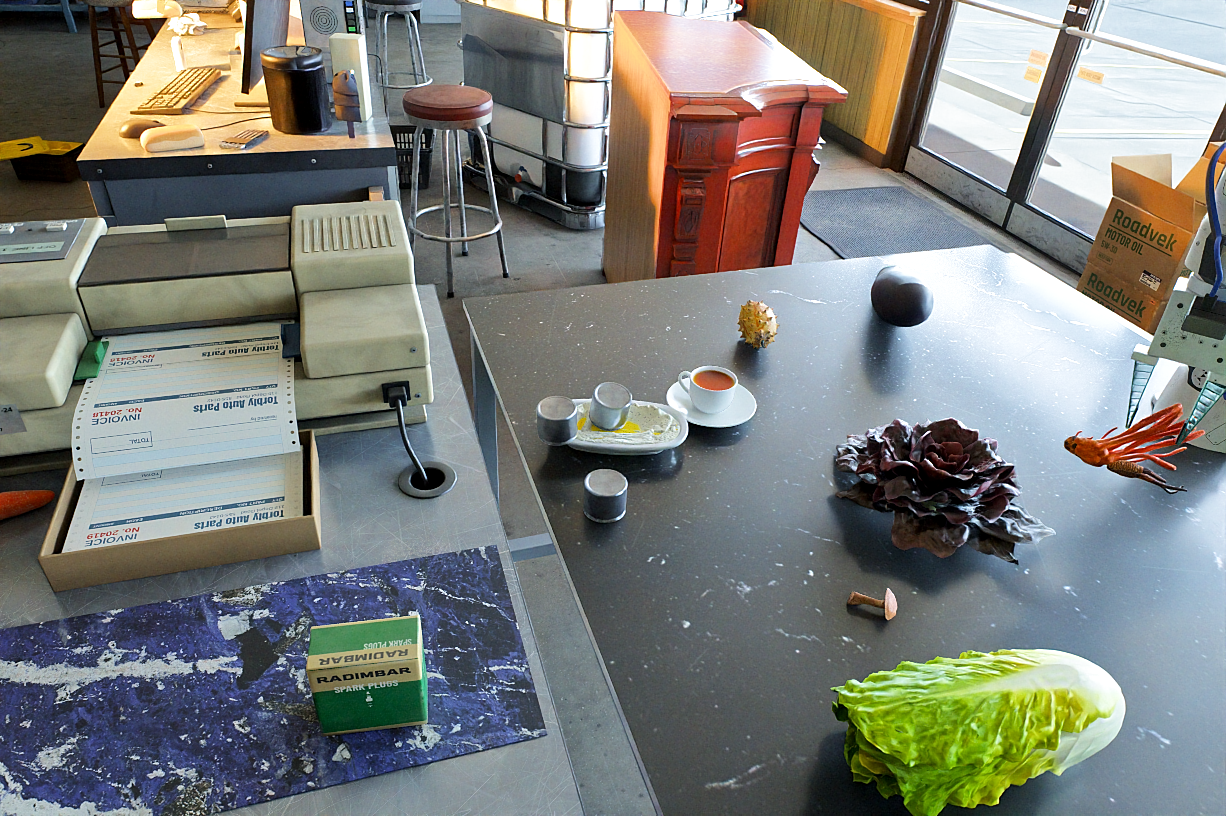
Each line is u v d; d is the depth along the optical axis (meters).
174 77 2.496
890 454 1.164
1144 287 2.813
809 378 1.498
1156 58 3.477
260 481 0.984
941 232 4.474
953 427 1.190
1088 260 3.015
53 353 0.982
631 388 1.443
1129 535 1.190
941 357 1.583
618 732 1.902
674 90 2.245
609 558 1.103
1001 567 1.124
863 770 0.840
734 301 1.733
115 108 2.278
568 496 1.201
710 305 1.713
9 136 5.035
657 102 2.412
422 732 0.762
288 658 0.822
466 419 1.169
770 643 0.999
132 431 0.964
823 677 0.962
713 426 1.327
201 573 0.910
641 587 1.063
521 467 2.672
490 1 4.050
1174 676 0.987
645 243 2.677
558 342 1.560
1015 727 0.796
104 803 0.694
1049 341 1.656
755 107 2.216
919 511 1.143
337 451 1.096
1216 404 1.347
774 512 1.194
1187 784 0.872
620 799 1.771
